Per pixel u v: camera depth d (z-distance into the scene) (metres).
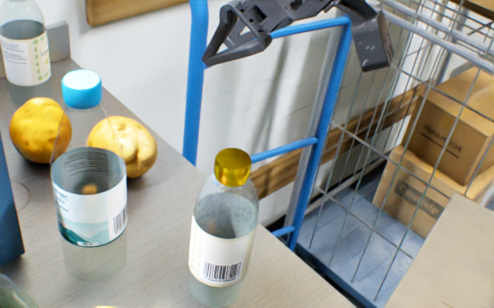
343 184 1.733
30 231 0.598
